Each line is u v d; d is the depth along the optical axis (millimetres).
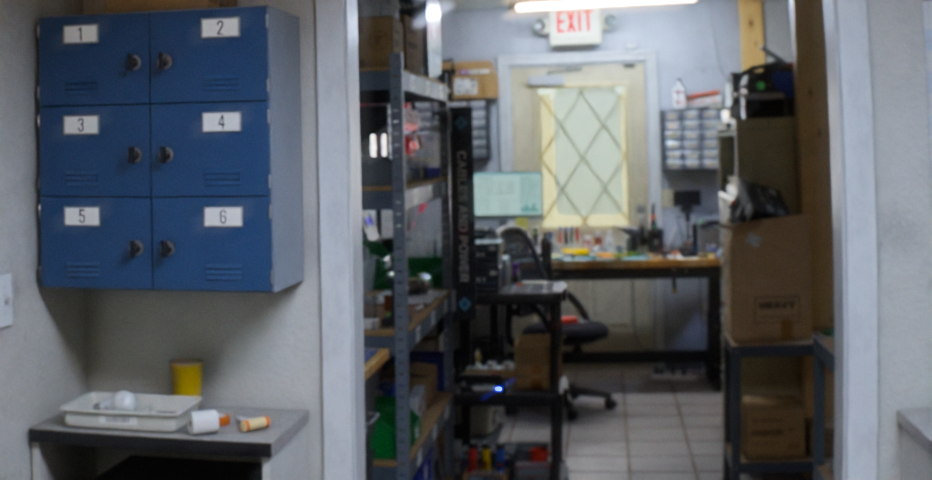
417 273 5383
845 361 2556
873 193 2560
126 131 2742
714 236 7339
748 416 4831
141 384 2982
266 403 2895
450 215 5253
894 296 2541
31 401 2712
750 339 4929
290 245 2778
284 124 2772
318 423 2858
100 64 2772
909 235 2544
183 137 2705
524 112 8232
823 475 3352
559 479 5064
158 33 2742
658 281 7859
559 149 8149
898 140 2569
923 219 2539
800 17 5234
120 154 2741
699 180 7858
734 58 7865
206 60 2707
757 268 4947
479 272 5211
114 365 3004
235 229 2656
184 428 2681
